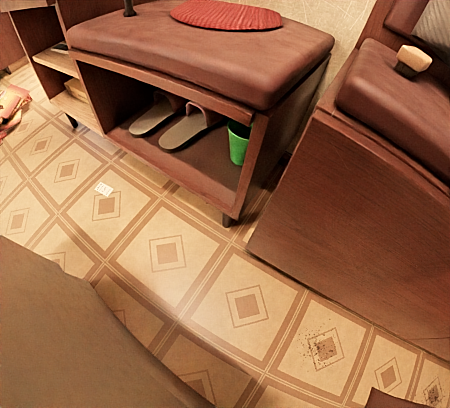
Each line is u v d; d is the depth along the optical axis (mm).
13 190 539
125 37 219
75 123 701
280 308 507
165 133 513
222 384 399
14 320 138
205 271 530
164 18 268
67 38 269
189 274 520
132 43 218
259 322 484
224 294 508
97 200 578
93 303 380
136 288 480
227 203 453
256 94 198
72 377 149
